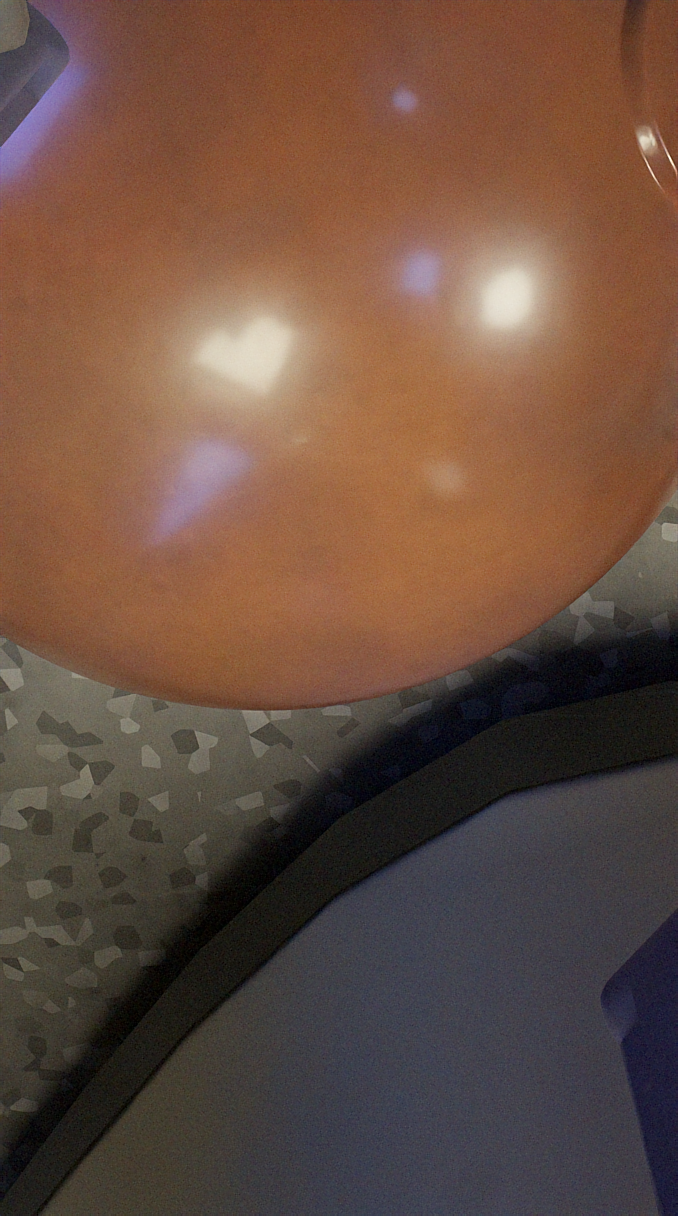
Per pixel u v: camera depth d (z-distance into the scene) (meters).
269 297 0.096
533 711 0.173
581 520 0.107
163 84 0.097
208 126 0.097
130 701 0.174
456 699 0.173
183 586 0.102
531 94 0.100
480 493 0.101
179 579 0.102
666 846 0.146
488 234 0.098
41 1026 0.186
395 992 0.146
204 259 0.096
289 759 0.176
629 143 0.103
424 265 0.097
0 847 0.180
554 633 0.171
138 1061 0.170
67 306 0.098
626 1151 0.124
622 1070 0.130
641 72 0.104
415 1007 0.143
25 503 0.102
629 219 0.103
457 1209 0.126
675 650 0.171
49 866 0.180
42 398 0.099
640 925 0.140
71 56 0.099
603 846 0.148
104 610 0.105
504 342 0.099
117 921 0.182
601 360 0.103
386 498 0.100
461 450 0.100
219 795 0.177
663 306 0.105
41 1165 0.178
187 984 0.171
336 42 0.098
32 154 0.098
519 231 0.099
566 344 0.101
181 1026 0.166
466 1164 0.129
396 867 0.158
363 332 0.097
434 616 0.106
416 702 0.174
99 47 0.098
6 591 0.107
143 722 0.175
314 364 0.097
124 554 0.101
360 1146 0.136
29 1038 0.187
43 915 0.182
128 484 0.099
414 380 0.098
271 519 0.099
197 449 0.098
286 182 0.096
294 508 0.099
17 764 0.177
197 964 0.172
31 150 0.098
